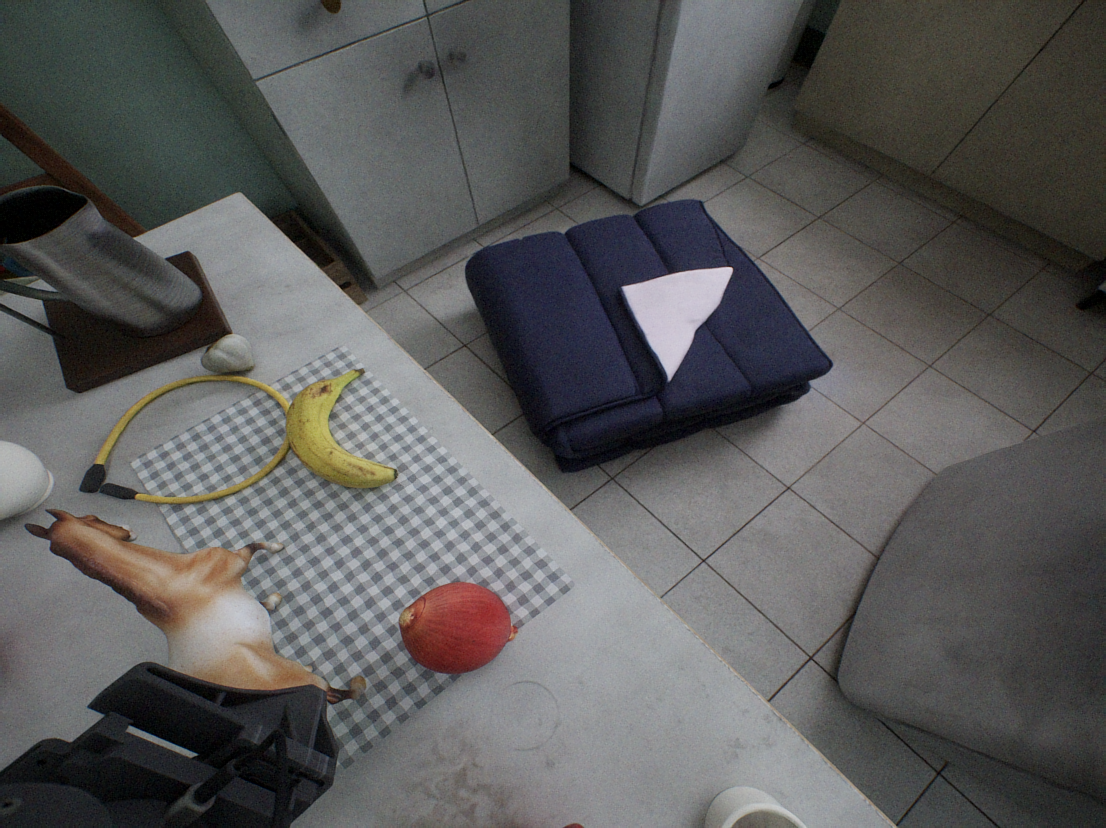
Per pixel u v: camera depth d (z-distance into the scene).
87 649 0.355
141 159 1.122
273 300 0.496
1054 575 0.647
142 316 0.435
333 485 0.407
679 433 1.199
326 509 0.398
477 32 1.003
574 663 0.348
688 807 0.311
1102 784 0.488
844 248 1.522
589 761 0.323
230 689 0.201
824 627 1.044
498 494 0.404
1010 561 0.730
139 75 1.010
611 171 1.534
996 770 0.694
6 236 0.377
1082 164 1.255
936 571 0.867
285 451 0.416
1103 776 0.486
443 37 0.969
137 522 0.396
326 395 0.422
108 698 0.168
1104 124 1.178
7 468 0.367
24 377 0.458
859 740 0.954
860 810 0.310
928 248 1.519
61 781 0.152
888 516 1.149
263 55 0.811
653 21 1.082
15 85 0.914
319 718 0.244
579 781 0.318
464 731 0.331
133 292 0.415
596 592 0.369
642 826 0.307
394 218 1.238
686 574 1.095
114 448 0.425
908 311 1.412
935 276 1.469
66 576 0.378
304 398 0.412
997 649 0.661
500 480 0.409
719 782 0.317
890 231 1.552
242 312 0.490
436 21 0.938
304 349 0.469
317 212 1.285
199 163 1.200
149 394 0.440
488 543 0.385
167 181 1.188
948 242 1.530
